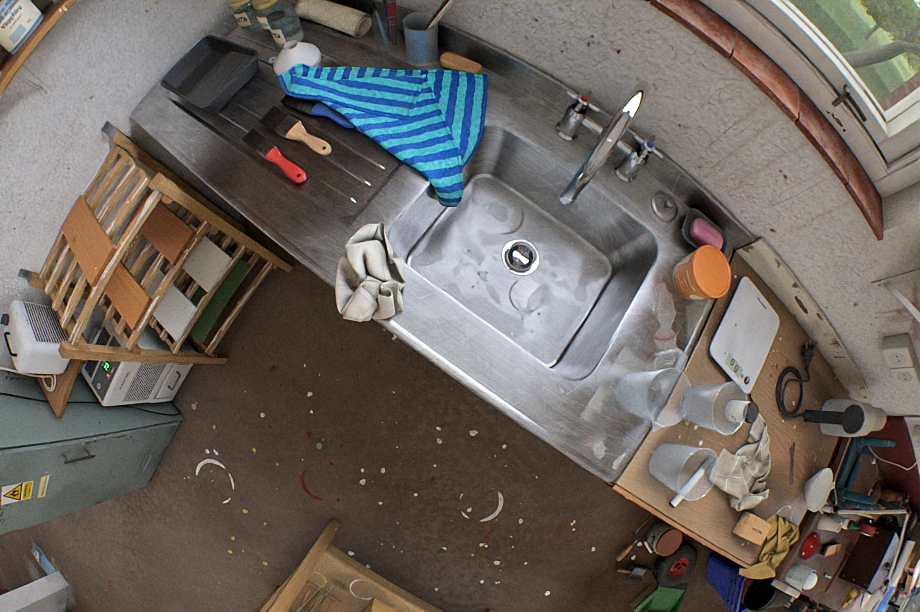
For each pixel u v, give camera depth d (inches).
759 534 20.42
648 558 52.98
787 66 12.63
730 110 16.83
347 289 24.27
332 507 55.18
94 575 48.20
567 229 34.09
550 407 24.10
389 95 27.66
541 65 25.19
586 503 55.39
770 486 22.46
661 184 26.94
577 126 25.61
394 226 26.44
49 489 25.33
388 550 53.96
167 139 27.70
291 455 56.59
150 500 53.81
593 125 24.70
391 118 27.48
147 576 50.10
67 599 44.32
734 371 23.65
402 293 25.32
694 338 24.82
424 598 52.24
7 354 24.48
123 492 44.55
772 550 20.64
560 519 54.95
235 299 60.88
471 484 56.15
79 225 26.36
